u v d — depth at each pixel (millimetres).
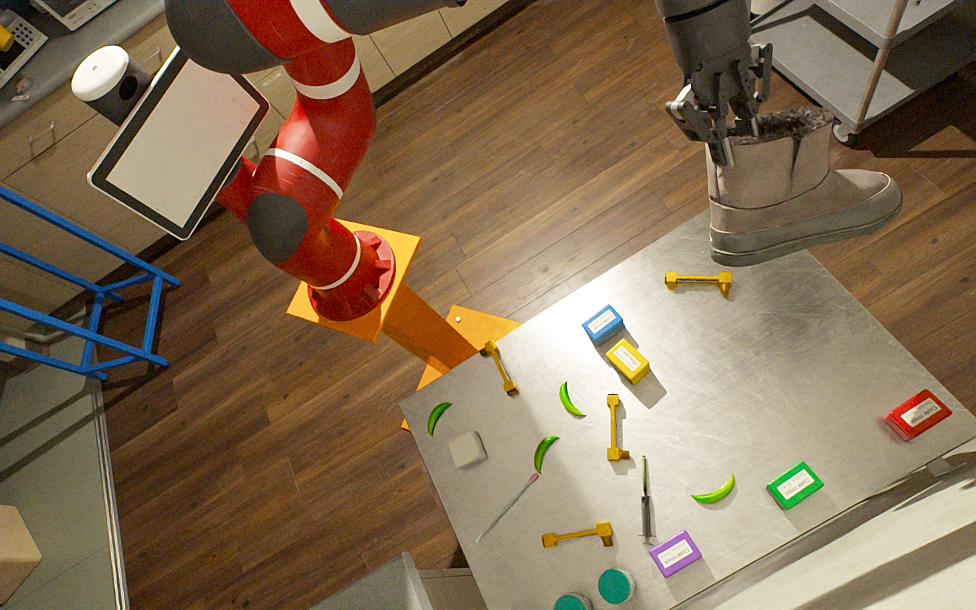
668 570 835
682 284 1032
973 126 1815
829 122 651
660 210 2055
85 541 2321
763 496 866
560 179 2244
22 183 2245
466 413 1073
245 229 2713
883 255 1755
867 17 1541
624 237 2061
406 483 1974
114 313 2789
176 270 2762
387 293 1203
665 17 590
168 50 2106
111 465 2431
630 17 2442
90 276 2708
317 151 899
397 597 945
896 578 357
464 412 1075
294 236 924
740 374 943
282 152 893
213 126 850
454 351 1641
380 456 2044
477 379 1092
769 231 702
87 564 2275
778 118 703
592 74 2391
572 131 2313
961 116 1838
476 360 1107
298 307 1267
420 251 2331
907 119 1891
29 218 2364
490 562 958
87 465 2472
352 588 975
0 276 2508
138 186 784
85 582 2246
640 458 944
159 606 2102
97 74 716
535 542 947
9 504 2532
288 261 992
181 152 821
